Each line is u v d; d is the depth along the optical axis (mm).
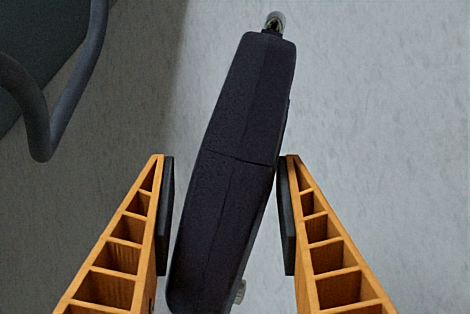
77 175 449
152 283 144
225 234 157
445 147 208
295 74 265
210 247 156
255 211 158
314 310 123
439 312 212
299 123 264
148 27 362
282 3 270
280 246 276
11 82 169
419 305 218
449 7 205
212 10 311
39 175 509
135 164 379
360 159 238
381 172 230
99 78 415
